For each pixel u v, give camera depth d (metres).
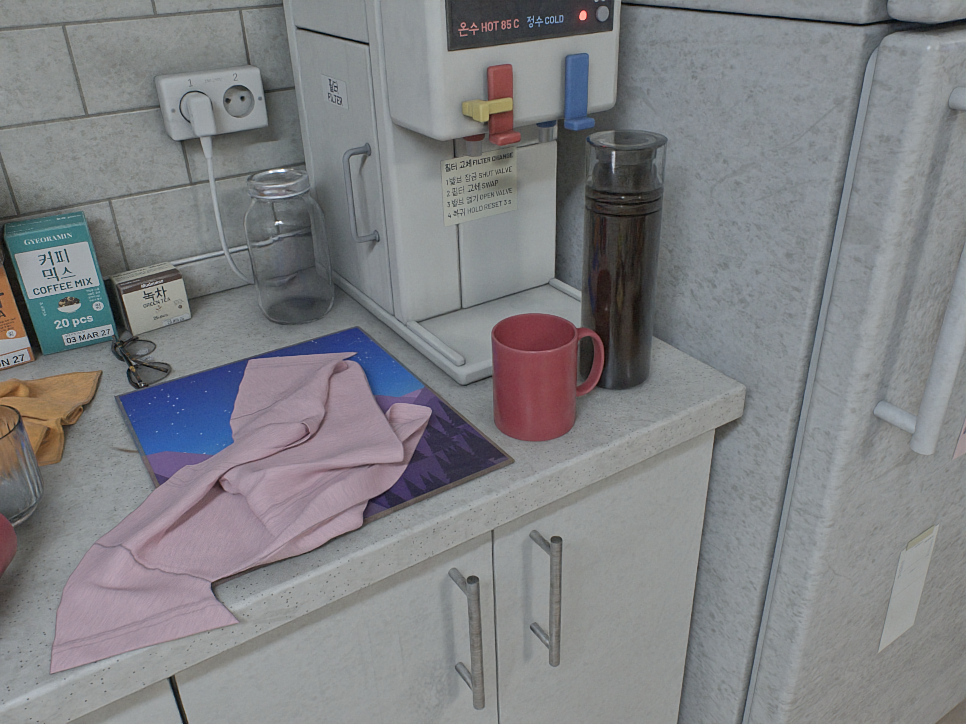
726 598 1.016
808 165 0.737
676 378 0.854
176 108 0.947
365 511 0.674
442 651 0.791
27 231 0.888
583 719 0.991
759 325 0.841
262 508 0.652
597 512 0.839
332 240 1.056
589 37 0.785
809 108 0.719
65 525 0.677
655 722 1.100
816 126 0.718
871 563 0.945
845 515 0.855
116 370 0.912
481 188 0.913
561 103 0.798
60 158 0.937
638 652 0.999
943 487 0.972
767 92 0.752
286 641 0.675
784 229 0.780
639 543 0.904
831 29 0.681
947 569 1.097
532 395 0.735
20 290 0.970
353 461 0.681
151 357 0.937
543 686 0.914
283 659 0.681
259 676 0.674
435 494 0.694
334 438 0.737
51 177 0.940
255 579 0.614
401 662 0.765
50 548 0.652
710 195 0.848
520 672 0.878
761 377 0.860
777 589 0.933
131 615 0.579
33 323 0.929
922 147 0.658
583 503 0.820
